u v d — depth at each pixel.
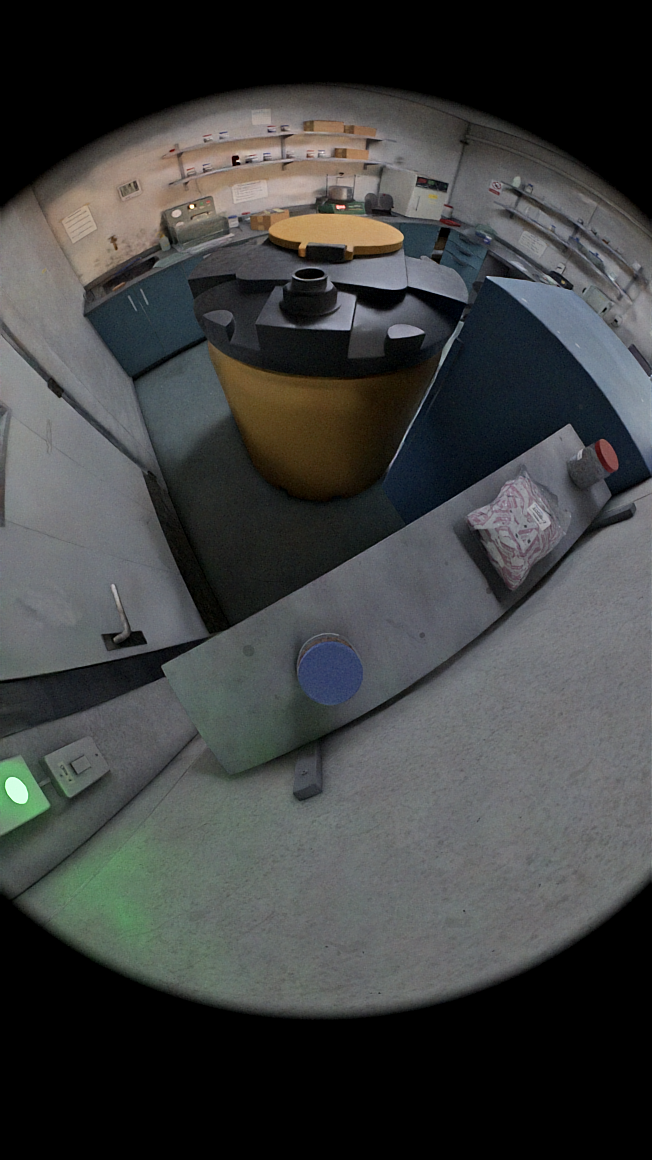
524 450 0.630
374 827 0.141
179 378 1.906
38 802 0.133
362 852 0.120
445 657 0.336
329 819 0.171
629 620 0.148
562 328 0.359
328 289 0.515
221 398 1.859
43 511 0.487
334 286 0.526
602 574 0.247
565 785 0.082
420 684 0.349
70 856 0.116
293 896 0.091
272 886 0.104
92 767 0.273
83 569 0.579
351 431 1.007
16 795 0.105
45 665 0.327
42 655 0.332
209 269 0.632
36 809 0.122
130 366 1.719
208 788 0.310
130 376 1.805
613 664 0.130
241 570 1.635
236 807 0.238
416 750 0.215
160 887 0.099
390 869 0.095
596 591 0.231
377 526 1.695
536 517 0.328
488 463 0.794
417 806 0.144
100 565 0.666
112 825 0.223
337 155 0.693
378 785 0.192
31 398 0.495
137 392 1.888
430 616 0.346
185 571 1.343
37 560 0.418
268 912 0.076
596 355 0.353
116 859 0.135
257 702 0.324
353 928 0.054
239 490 1.725
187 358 1.950
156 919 0.055
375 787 0.191
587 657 0.164
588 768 0.079
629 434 0.313
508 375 0.537
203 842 0.176
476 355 0.586
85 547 0.626
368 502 1.721
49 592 0.423
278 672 0.331
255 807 0.228
